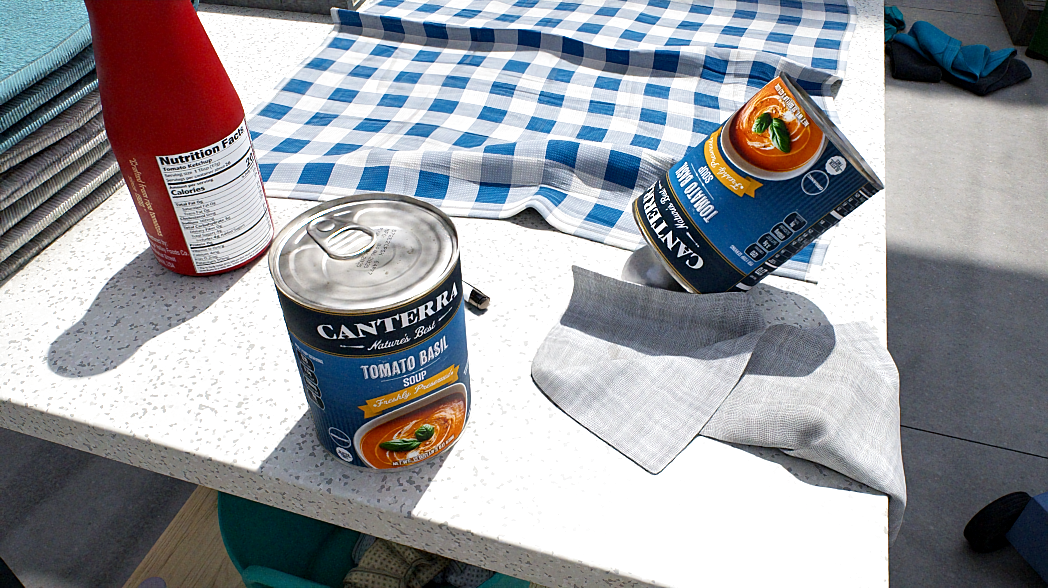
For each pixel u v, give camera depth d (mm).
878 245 559
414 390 386
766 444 422
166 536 1189
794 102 428
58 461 1538
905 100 2579
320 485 413
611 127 678
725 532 392
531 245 561
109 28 436
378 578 1012
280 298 366
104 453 461
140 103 456
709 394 449
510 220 582
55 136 552
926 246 2018
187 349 486
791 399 428
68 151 565
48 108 538
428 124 681
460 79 744
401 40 805
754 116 443
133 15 432
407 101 713
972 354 1738
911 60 2723
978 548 1349
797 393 436
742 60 728
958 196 2180
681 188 463
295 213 590
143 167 478
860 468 405
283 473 419
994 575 1354
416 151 617
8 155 521
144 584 971
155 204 496
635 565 379
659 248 466
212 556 1164
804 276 531
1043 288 1897
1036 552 1270
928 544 1398
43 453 1553
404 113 697
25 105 516
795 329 466
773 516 398
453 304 379
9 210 533
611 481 414
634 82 737
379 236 388
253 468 422
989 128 2446
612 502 405
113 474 1515
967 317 1825
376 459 412
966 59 2642
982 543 1342
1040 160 2311
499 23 832
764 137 435
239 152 502
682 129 675
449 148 654
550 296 521
